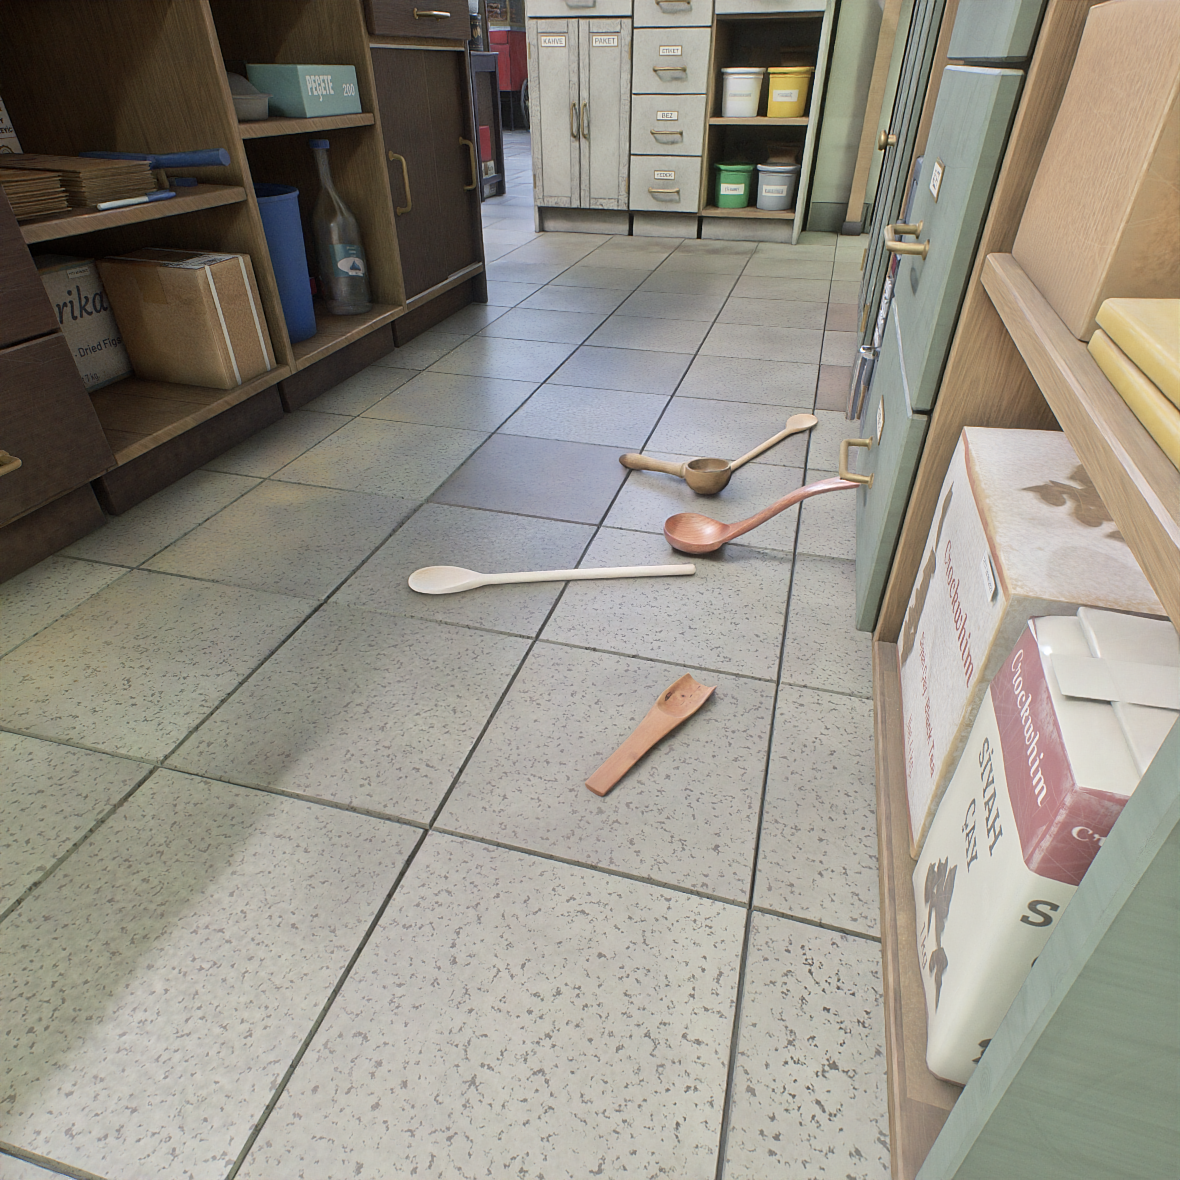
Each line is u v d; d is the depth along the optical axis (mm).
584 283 2532
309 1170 502
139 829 722
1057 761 329
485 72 3977
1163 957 231
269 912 650
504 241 3126
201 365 1360
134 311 1338
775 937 630
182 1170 504
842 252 2925
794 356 1892
